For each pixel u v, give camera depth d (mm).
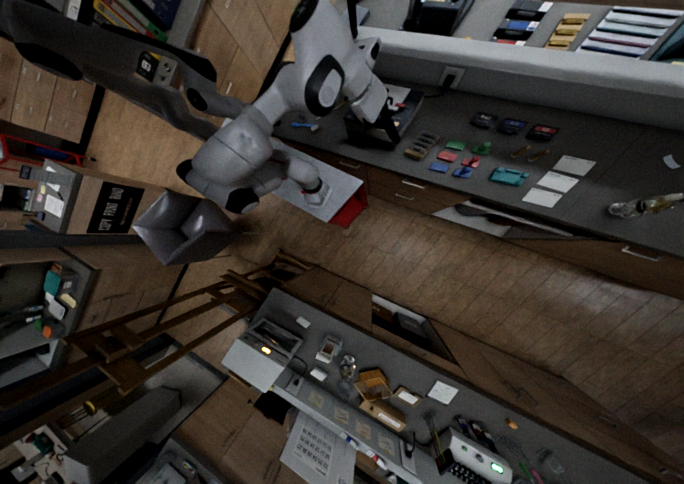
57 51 466
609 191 655
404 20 748
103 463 1845
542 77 600
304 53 294
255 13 1456
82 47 447
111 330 695
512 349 1519
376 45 346
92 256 1659
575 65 575
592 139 658
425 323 1551
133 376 648
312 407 889
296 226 1968
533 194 711
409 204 1417
